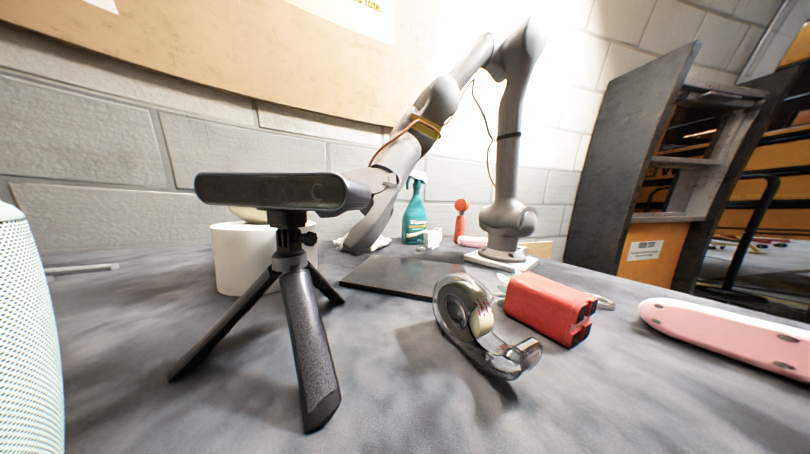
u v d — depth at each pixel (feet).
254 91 1.718
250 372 0.512
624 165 3.195
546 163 3.298
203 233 1.796
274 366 0.526
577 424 0.435
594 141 3.492
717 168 3.987
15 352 0.260
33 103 1.467
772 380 0.638
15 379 0.262
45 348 0.283
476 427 0.405
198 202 1.751
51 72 1.468
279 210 0.465
